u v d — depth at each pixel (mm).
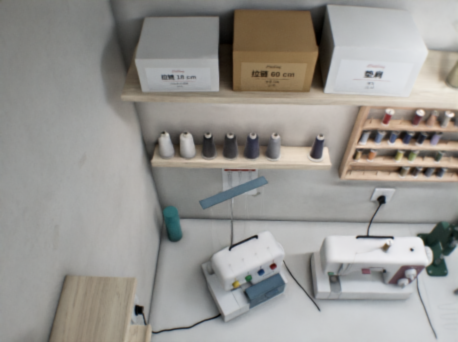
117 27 1119
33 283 680
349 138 1457
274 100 1010
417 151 1451
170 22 1040
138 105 1354
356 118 1377
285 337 1586
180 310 1652
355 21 973
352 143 1414
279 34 970
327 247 1521
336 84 993
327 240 1536
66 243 819
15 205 620
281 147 1494
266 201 1799
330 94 1015
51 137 742
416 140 1433
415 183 1663
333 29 949
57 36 749
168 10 1075
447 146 1416
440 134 1374
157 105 1352
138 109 1369
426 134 1373
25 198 651
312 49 931
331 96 1010
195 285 1720
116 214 1163
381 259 1476
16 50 604
